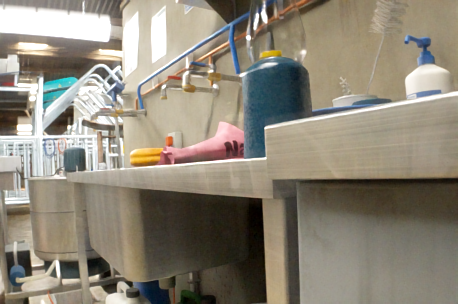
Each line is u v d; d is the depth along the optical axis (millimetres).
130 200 855
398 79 772
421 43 603
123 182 640
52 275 1687
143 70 2208
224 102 1406
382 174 155
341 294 208
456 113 125
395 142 149
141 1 2252
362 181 195
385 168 154
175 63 1791
